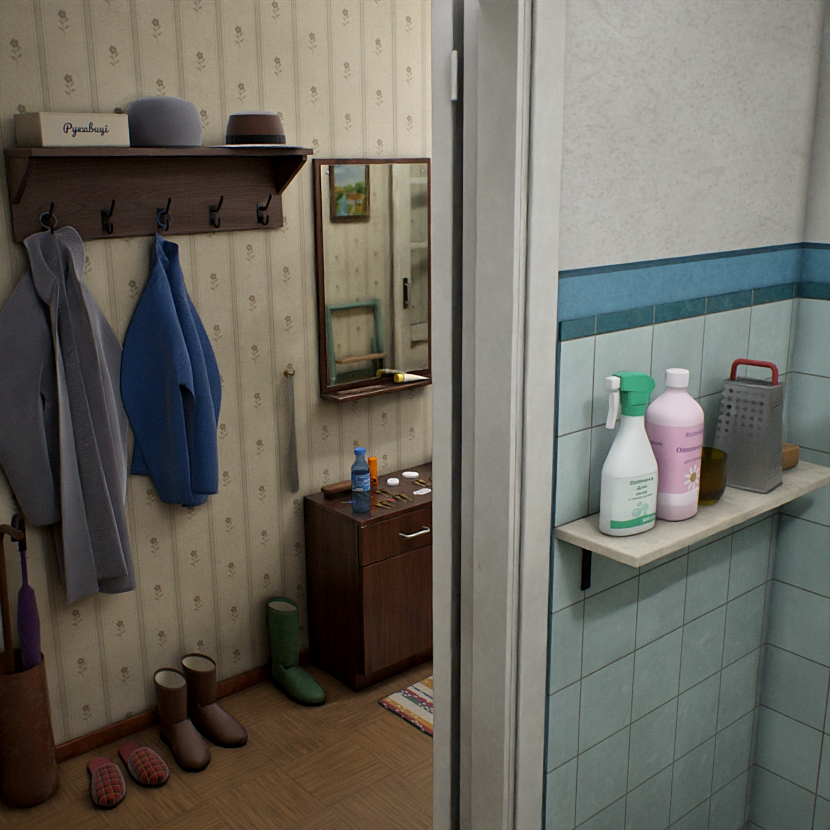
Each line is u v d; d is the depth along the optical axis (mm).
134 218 2769
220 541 3191
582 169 1431
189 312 2862
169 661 3153
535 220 1371
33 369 2604
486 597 1548
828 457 1918
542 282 1406
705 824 2079
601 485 1504
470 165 1424
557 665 1619
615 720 1768
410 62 3317
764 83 1694
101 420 2685
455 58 1407
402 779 2860
